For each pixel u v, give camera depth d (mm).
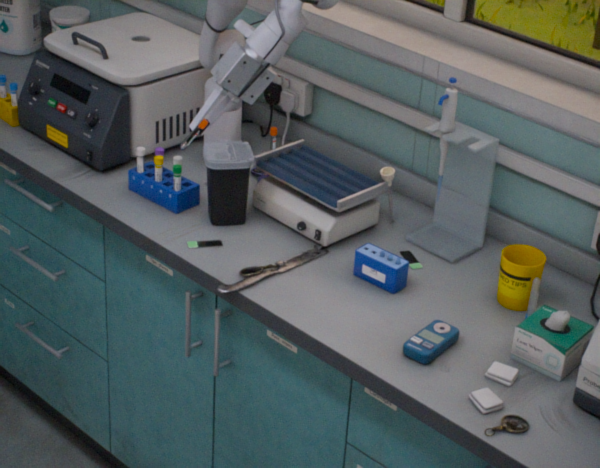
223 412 2728
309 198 2695
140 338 2880
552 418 2165
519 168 2616
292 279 2528
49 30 3717
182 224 2705
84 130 2889
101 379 3082
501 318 2442
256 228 2709
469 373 2271
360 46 2863
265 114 3157
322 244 2638
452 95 2533
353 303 2460
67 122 2929
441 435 2230
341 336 2354
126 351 2947
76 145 2919
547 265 2638
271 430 2616
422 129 2781
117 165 2942
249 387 2622
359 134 2960
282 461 2624
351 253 2636
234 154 2719
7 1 3440
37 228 3065
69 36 3019
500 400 2177
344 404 2406
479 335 2384
